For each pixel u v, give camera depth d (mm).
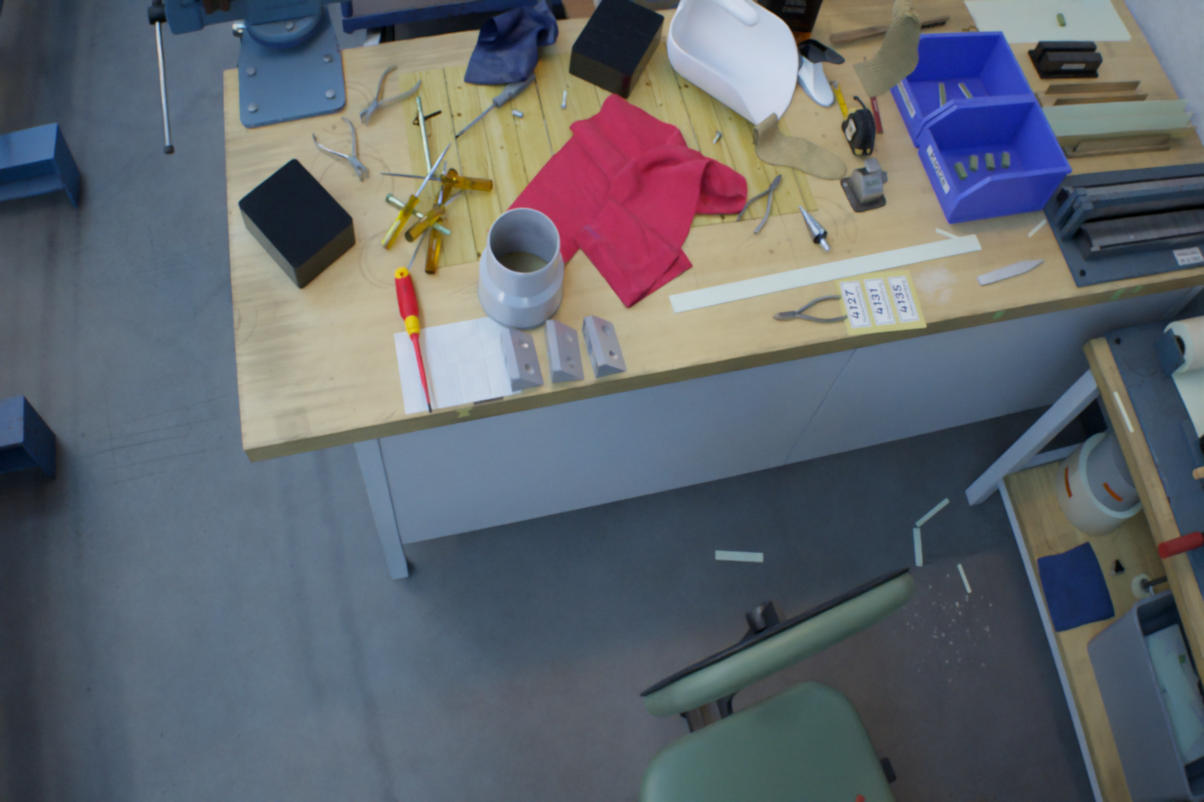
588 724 2174
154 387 2353
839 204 1737
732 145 1756
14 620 2086
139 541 2202
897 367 1924
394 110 1705
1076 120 1823
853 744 1705
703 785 1648
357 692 2139
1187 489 1763
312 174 1635
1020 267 1730
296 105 1673
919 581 2394
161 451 2293
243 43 1717
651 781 1652
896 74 1594
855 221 1727
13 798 1932
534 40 1716
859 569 2389
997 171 1810
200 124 2671
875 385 1976
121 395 2334
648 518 2378
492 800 2085
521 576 2288
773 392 1873
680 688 1284
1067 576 2218
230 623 2159
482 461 1808
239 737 2065
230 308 2461
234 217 1586
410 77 1735
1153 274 1779
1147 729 1940
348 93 1710
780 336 1617
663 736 2183
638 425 1846
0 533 2158
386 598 2229
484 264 1525
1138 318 2046
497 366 1536
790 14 1799
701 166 1653
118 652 2097
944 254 1722
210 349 2411
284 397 1475
